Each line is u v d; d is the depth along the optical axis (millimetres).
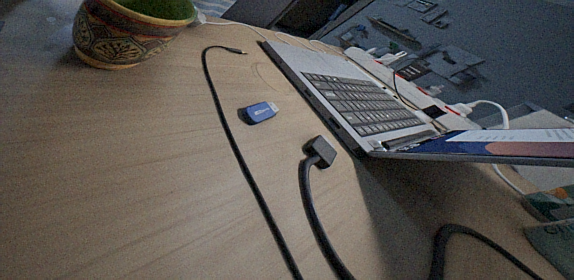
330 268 111
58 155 102
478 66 1250
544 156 136
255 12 498
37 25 172
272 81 270
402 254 137
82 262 77
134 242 87
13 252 72
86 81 146
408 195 192
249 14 496
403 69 527
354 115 256
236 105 195
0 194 83
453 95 1279
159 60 203
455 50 1338
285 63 316
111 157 111
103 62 149
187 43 258
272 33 477
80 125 119
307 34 3617
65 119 118
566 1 1111
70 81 140
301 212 132
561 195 263
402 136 261
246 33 394
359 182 178
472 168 310
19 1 188
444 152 169
